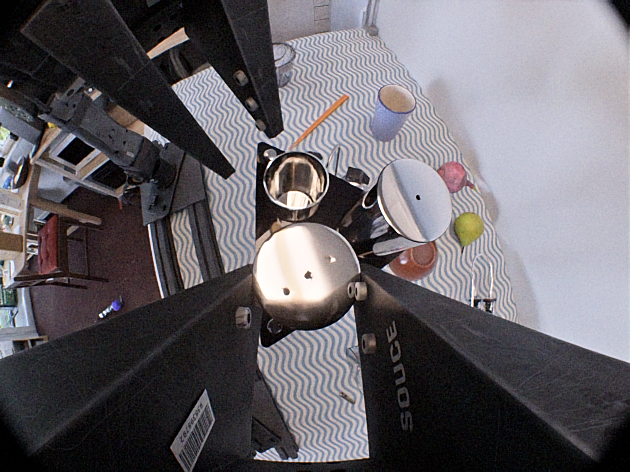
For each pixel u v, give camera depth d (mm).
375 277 66
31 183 628
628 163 90
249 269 77
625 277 113
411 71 536
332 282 74
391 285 56
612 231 141
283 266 73
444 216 85
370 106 524
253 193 489
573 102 156
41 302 1194
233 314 51
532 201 317
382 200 83
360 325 74
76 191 1367
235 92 89
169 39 523
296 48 576
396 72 547
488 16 215
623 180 106
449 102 455
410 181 87
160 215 440
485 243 451
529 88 228
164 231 446
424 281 443
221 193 492
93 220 1229
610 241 147
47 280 812
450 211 86
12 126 312
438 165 489
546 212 287
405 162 89
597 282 175
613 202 133
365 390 60
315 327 70
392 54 564
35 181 685
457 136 484
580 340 202
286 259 74
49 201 1132
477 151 434
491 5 192
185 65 850
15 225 567
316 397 404
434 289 439
